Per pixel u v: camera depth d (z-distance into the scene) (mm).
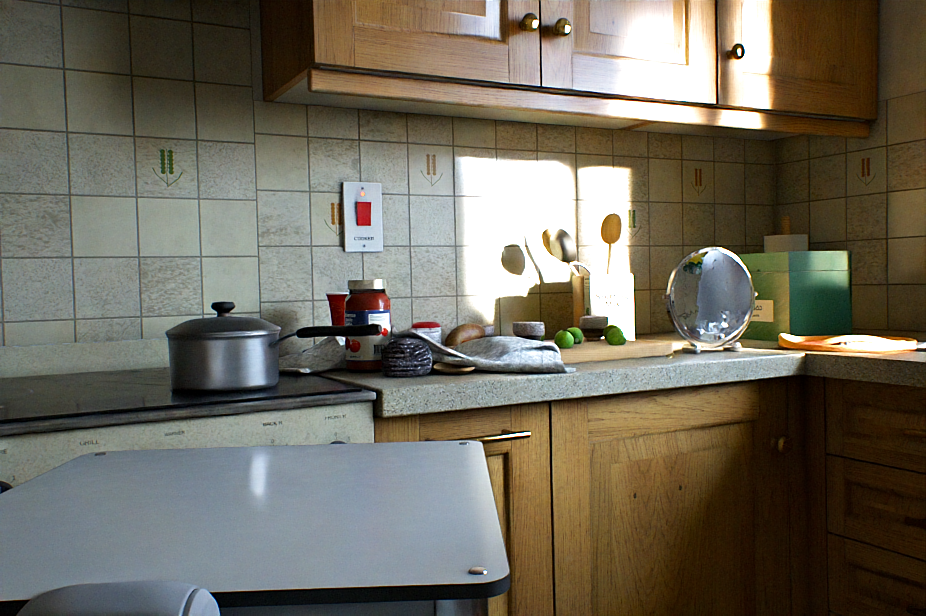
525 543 1312
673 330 2197
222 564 551
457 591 504
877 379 1421
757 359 1487
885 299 2079
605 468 1387
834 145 2190
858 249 2138
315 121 1738
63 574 542
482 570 521
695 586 1479
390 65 1475
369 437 1162
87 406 1051
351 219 1766
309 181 1735
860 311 2140
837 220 2189
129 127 1572
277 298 1706
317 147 1741
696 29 1802
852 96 2034
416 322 1755
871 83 2064
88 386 1269
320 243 1747
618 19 1706
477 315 1923
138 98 1578
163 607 446
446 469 810
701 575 1486
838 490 1541
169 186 1606
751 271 1869
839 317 1829
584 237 2060
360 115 1783
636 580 1418
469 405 1219
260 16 1683
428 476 783
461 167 1898
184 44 1616
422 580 511
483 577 514
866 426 1490
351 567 538
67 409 1029
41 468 975
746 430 1539
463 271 1905
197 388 1147
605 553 1391
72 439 989
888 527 1458
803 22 1953
